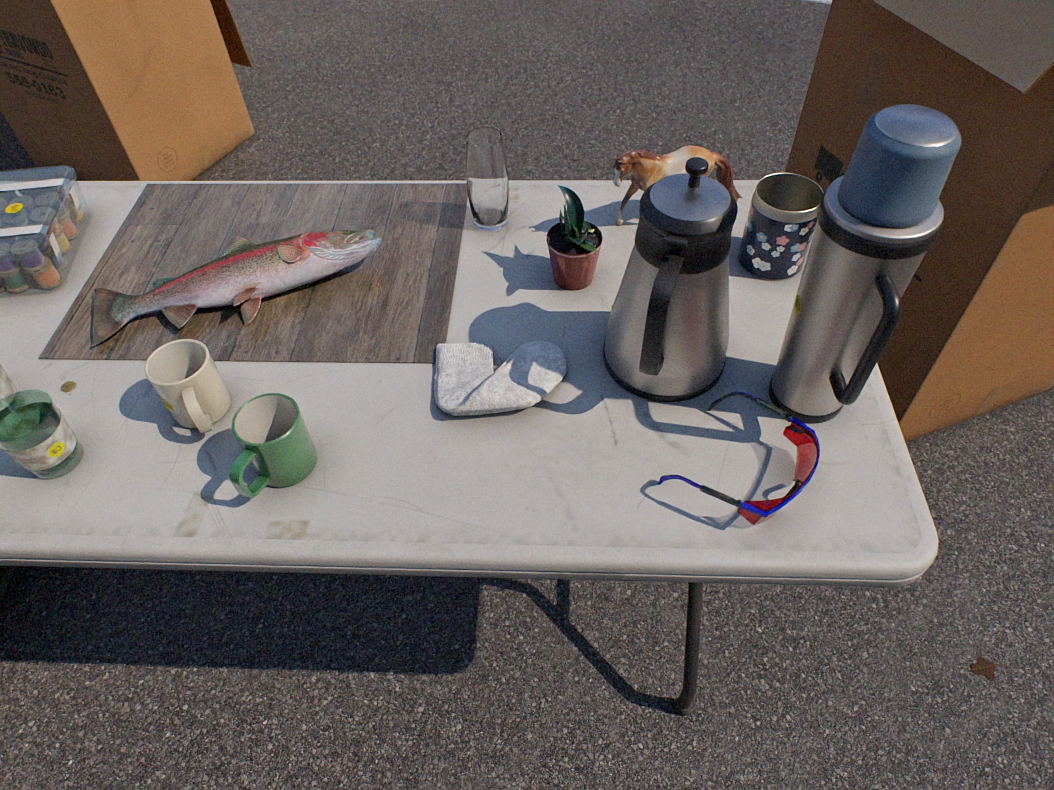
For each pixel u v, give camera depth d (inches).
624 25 132.10
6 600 64.64
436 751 55.77
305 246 44.23
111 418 39.73
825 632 60.73
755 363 40.92
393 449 37.88
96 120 92.17
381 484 36.54
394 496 36.07
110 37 87.32
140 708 58.42
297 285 44.78
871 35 58.41
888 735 55.58
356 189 52.37
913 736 55.48
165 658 60.94
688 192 33.21
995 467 70.46
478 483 36.41
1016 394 73.79
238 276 43.53
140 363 42.27
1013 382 71.43
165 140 98.72
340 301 44.97
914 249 28.92
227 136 107.80
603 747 55.61
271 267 43.73
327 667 60.07
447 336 42.95
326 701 58.36
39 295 46.27
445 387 39.64
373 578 64.97
